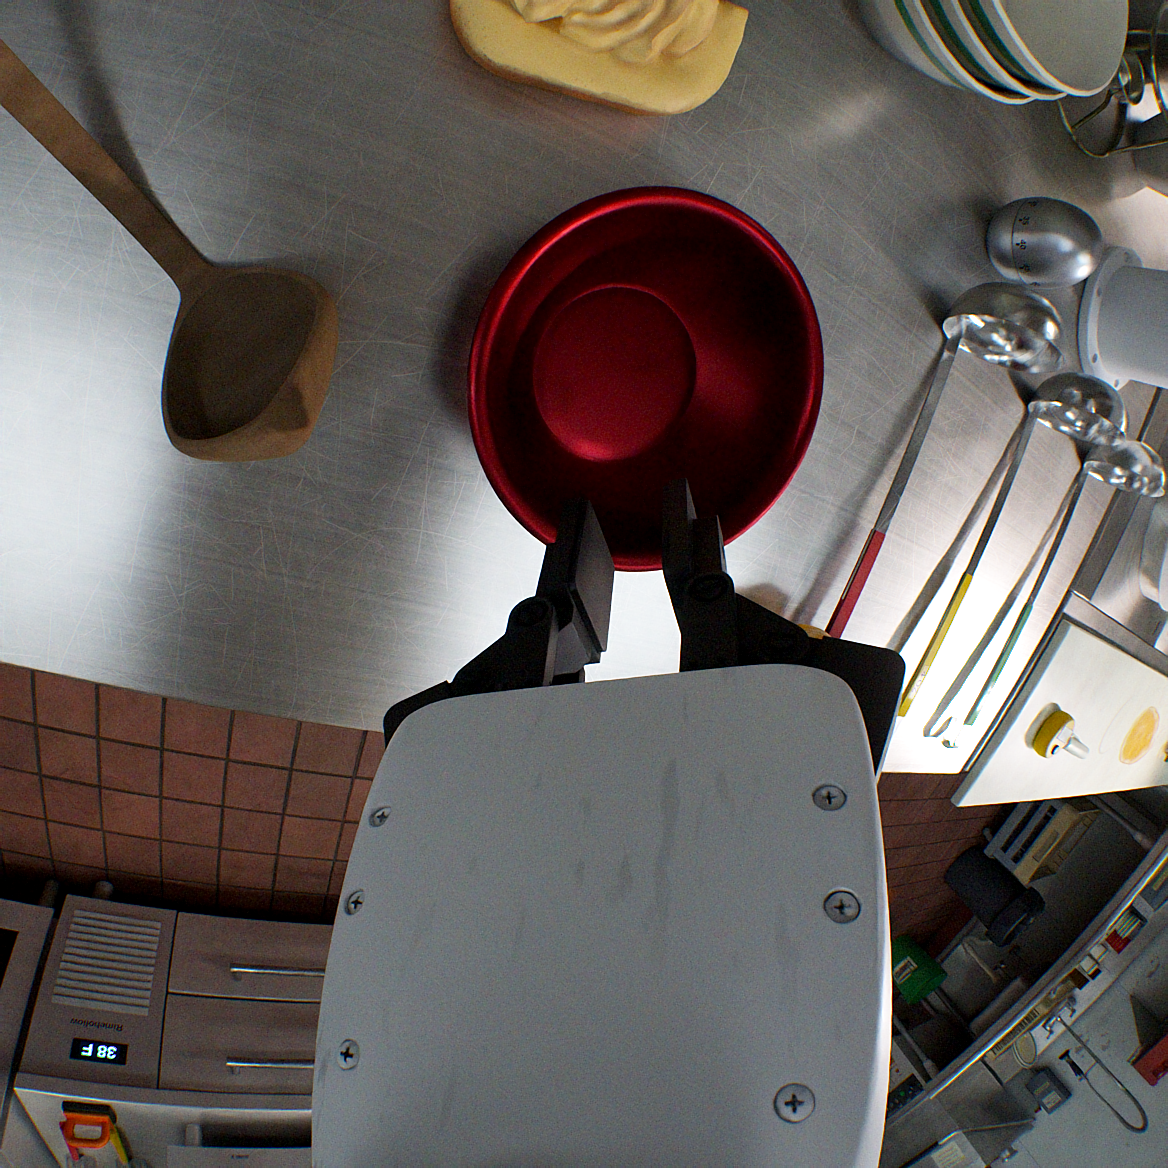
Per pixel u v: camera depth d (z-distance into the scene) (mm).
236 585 268
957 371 358
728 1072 65
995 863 2913
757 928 78
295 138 196
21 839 1155
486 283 249
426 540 292
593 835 95
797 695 106
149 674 269
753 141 254
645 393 293
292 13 170
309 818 1421
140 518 239
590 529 179
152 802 1249
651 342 283
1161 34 236
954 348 346
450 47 197
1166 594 585
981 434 390
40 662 244
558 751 111
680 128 242
